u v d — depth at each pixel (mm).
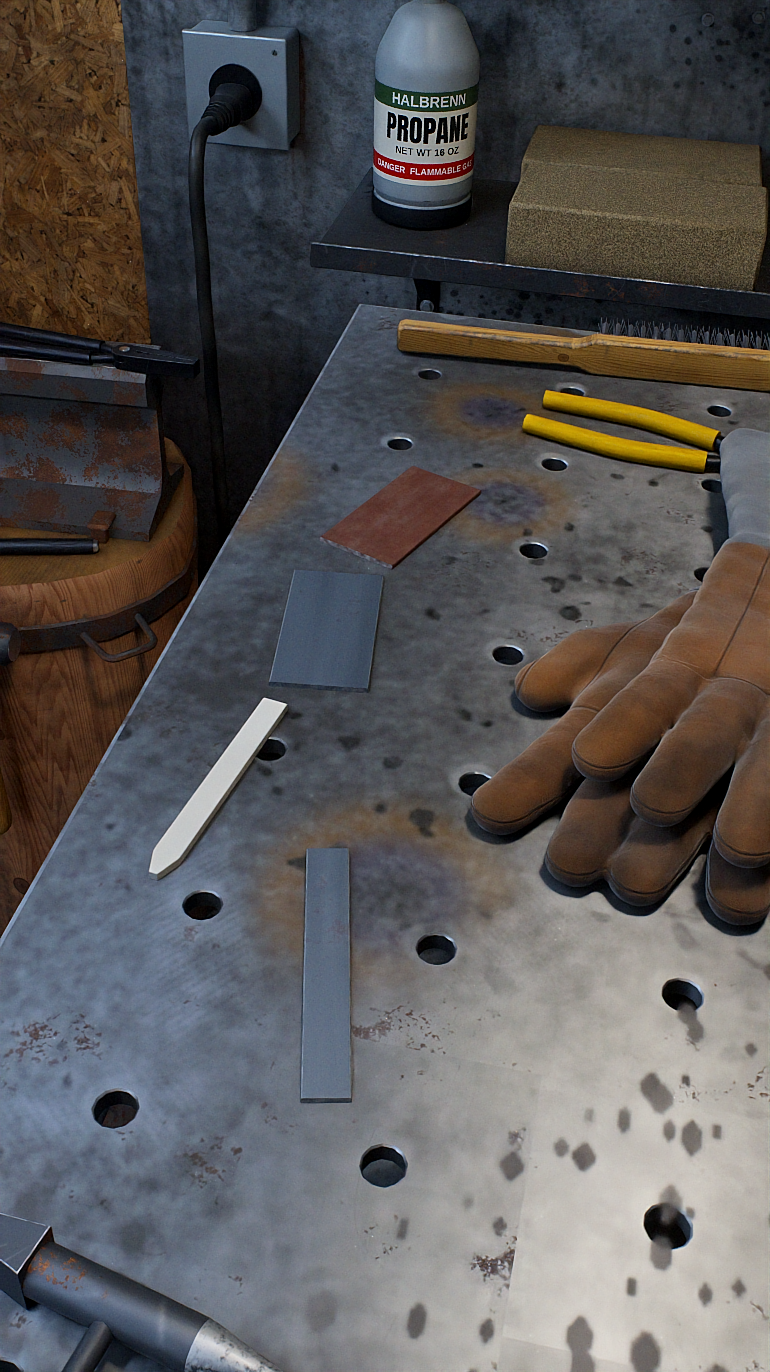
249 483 1760
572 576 777
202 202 1332
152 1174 484
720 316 1491
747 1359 440
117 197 1557
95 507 1411
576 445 887
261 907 580
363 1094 511
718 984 556
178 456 1532
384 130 1287
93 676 1419
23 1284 435
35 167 1555
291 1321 445
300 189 1503
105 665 1416
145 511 1407
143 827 615
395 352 991
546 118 1401
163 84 1463
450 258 1252
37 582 1338
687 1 1307
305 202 1511
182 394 1698
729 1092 517
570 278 1239
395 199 1318
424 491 838
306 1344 439
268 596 754
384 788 639
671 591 769
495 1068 522
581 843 585
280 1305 449
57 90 1494
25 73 1490
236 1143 494
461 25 1239
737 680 608
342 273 1554
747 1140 501
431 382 957
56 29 1453
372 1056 524
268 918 576
